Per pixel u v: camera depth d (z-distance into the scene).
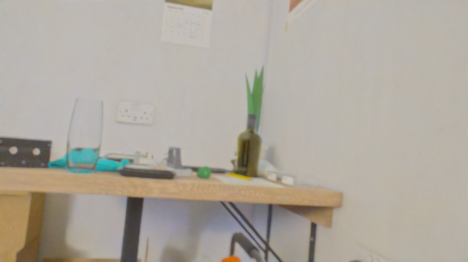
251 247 0.501
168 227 1.305
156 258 1.287
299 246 0.959
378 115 0.677
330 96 0.877
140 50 1.308
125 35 1.295
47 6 1.224
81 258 1.141
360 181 0.712
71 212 1.214
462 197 0.476
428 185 0.536
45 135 1.202
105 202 1.247
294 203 0.733
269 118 1.335
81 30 1.252
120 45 1.288
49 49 1.219
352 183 0.740
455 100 0.503
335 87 0.856
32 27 1.207
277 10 1.378
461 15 0.509
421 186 0.550
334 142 0.833
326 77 0.908
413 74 0.593
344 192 0.767
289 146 1.108
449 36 0.526
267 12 1.462
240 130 1.403
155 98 1.315
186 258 1.318
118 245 1.252
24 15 1.202
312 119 0.965
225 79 1.396
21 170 0.613
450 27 0.526
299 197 0.737
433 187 0.526
